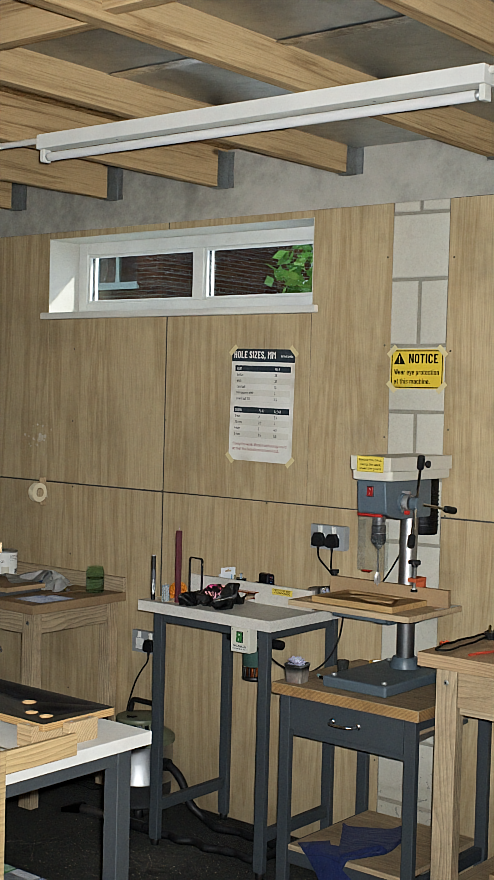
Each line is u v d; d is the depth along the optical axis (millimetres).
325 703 3956
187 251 5203
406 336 4341
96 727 2629
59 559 5446
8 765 2348
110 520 5249
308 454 4607
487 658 3551
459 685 3588
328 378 4547
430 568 4292
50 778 2527
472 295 4180
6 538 5662
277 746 4712
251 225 4819
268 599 4482
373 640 4440
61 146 3855
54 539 5464
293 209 4636
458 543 4224
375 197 4412
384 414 4400
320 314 4566
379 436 4414
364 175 4440
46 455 5491
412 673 4097
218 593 4429
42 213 5487
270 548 4722
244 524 4799
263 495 4740
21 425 5589
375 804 4442
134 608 5169
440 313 4257
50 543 5481
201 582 4588
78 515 5369
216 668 4895
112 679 5211
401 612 3861
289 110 3293
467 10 2703
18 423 5601
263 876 4256
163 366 5052
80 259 5586
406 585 4044
